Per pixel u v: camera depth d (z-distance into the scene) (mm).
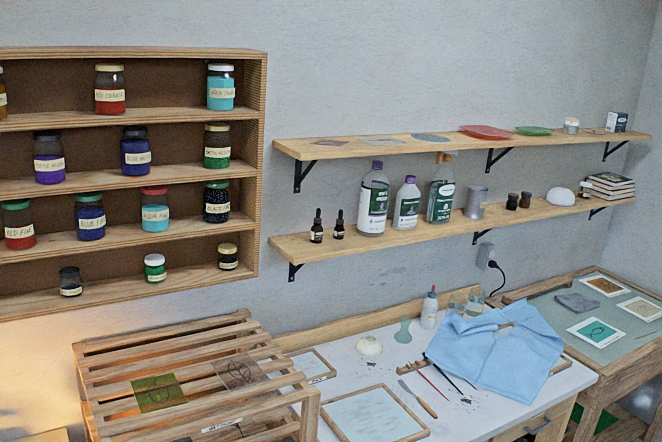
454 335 1995
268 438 1392
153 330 1515
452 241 2111
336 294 1884
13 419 1410
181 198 1458
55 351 1415
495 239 2254
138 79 1291
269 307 1750
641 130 2521
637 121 2532
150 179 1283
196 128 1413
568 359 1851
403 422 1511
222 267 1511
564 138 2005
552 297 2367
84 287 1366
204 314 1629
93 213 1258
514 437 1678
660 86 2405
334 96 1607
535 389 1701
